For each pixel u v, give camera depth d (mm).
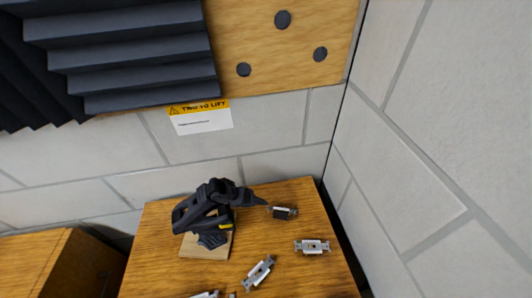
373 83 433
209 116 547
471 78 249
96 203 743
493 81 228
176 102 462
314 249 566
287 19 403
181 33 385
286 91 530
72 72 397
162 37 383
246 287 515
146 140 576
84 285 760
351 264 688
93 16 342
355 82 498
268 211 661
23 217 736
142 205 793
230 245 608
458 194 289
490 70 229
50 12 331
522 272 229
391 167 417
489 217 253
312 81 510
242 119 572
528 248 221
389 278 483
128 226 891
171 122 544
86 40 360
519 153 216
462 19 249
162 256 605
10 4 301
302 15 403
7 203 672
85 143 552
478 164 256
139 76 413
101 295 784
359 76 478
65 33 337
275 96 535
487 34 227
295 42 438
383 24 379
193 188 764
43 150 548
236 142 630
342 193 673
